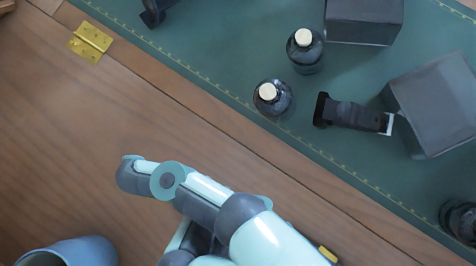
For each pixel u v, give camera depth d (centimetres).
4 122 50.7
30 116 50.6
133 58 50.9
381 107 47.1
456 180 44.9
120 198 47.7
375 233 44.7
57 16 52.9
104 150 48.9
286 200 46.0
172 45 50.8
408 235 44.2
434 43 48.0
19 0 53.9
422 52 48.0
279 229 13.4
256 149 47.4
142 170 15.5
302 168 46.6
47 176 48.9
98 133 49.4
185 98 49.3
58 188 48.5
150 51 50.8
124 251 46.4
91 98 50.4
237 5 51.1
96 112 50.0
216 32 50.6
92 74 51.0
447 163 45.3
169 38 51.0
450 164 45.2
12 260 47.3
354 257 44.3
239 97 48.7
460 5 48.7
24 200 48.6
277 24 50.1
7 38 52.9
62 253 39.1
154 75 50.2
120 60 51.0
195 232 14.9
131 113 49.5
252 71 49.2
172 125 48.8
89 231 47.2
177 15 51.5
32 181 49.0
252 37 50.1
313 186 46.1
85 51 51.6
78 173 48.7
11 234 47.9
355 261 44.2
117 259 45.7
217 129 48.3
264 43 49.8
